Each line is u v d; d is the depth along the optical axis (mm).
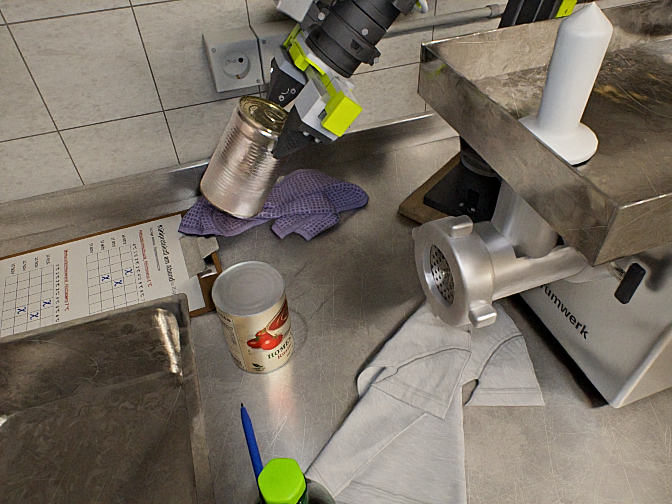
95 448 543
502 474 514
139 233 785
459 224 416
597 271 464
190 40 707
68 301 689
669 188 351
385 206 821
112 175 802
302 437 547
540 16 593
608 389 539
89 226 805
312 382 595
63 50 661
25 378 554
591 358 552
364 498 497
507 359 606
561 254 450
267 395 584
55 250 762
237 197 539
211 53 680
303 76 542
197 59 728
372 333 642
